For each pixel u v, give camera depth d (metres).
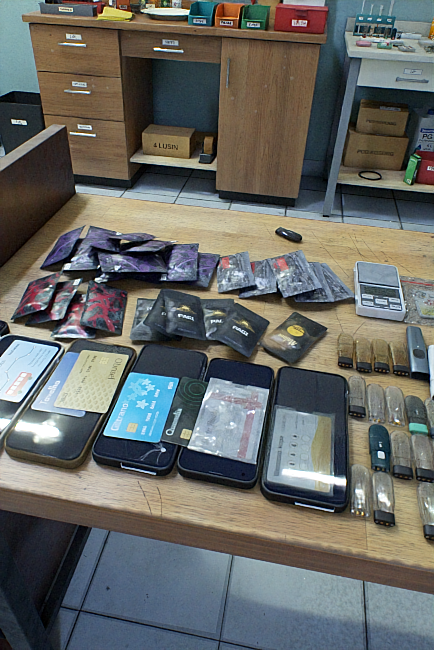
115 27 2.223
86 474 0.436
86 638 0.997
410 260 0.758
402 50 2.090
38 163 0.761
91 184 2.793
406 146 2.514
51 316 0.592
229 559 1.135
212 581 1.095
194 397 0.498
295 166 2.470
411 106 2.695
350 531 0.404
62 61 2.364
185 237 0.788
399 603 1.073
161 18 2.300
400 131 2.485
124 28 2.219
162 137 2.621
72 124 2.544
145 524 0.414
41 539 0.976
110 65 2.336
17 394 0.494
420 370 0.544
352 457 0.462
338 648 1.000
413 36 2.392
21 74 2.967
